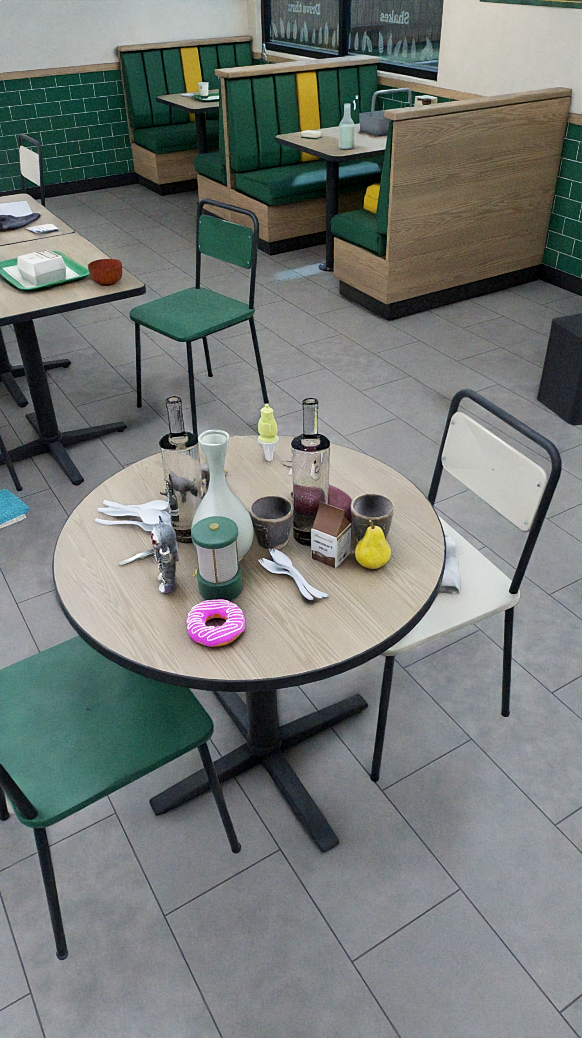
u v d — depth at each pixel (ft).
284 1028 5.057
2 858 6.025
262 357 13.094
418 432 11.049
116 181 22.131
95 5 19.661
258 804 6.363
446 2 15.530
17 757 4.967
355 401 11.811
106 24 20.005
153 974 5.334
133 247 17.855
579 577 8.524
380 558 4.806
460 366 12.701
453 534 6.721
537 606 8.170
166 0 20.441
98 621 4.587
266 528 4.910
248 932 5.548
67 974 5.343
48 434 10.533
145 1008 5.165
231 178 17.468
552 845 6.037
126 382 12.440
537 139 13.857
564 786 6.450
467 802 6.346
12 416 11.613
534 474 5.689
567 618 8.021
